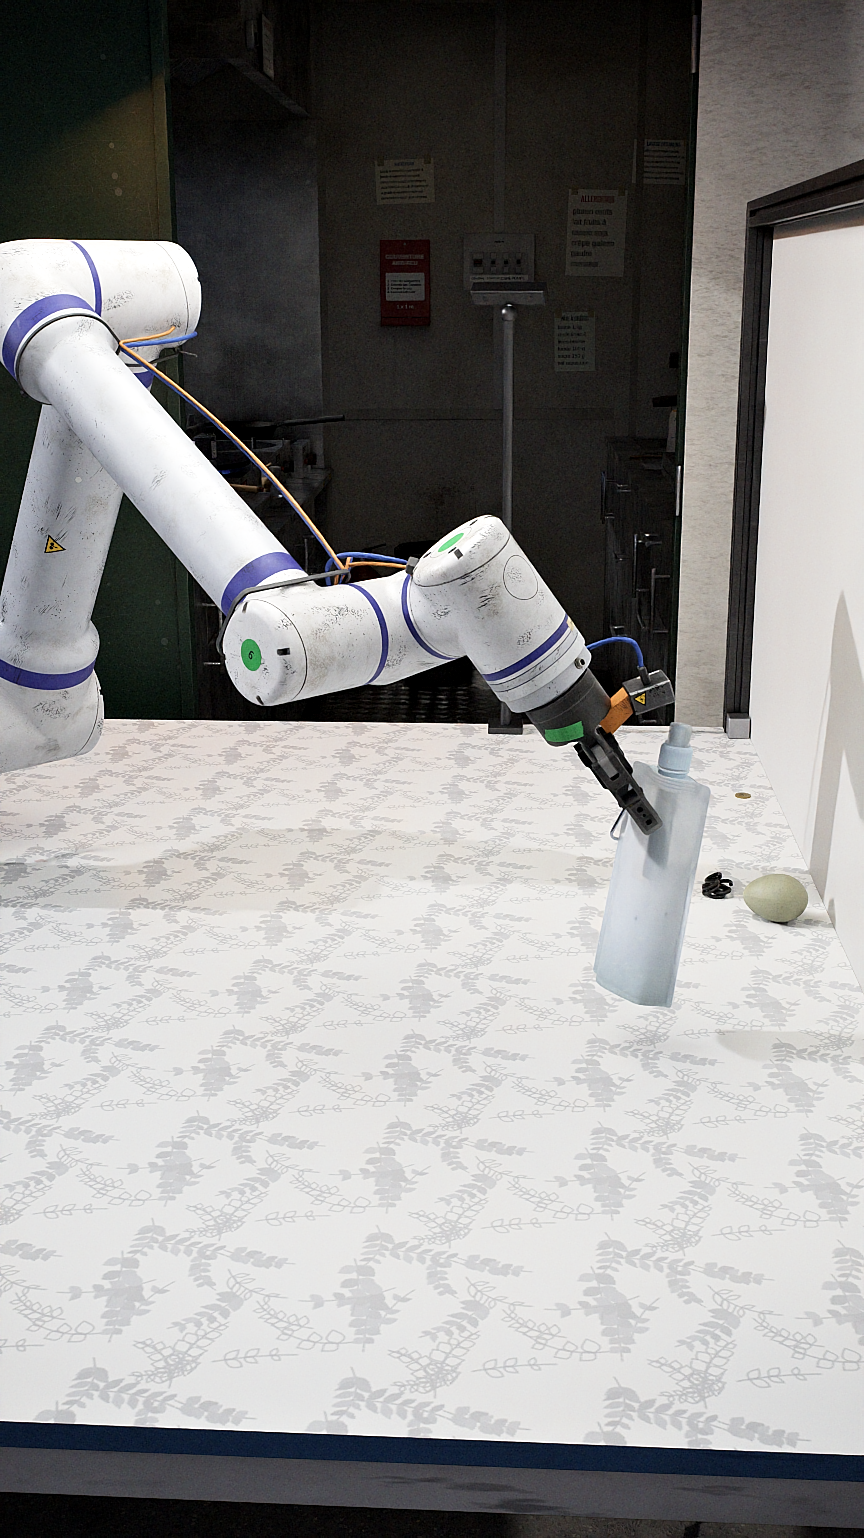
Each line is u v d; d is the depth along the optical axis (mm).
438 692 6145
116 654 3182
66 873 2223
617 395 6186
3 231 2971
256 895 2141
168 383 1765
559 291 6089
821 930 2019
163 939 2000
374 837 2361
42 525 2033
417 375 6194
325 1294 1300
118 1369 1212
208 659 3695
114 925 2044
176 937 2006
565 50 5859
